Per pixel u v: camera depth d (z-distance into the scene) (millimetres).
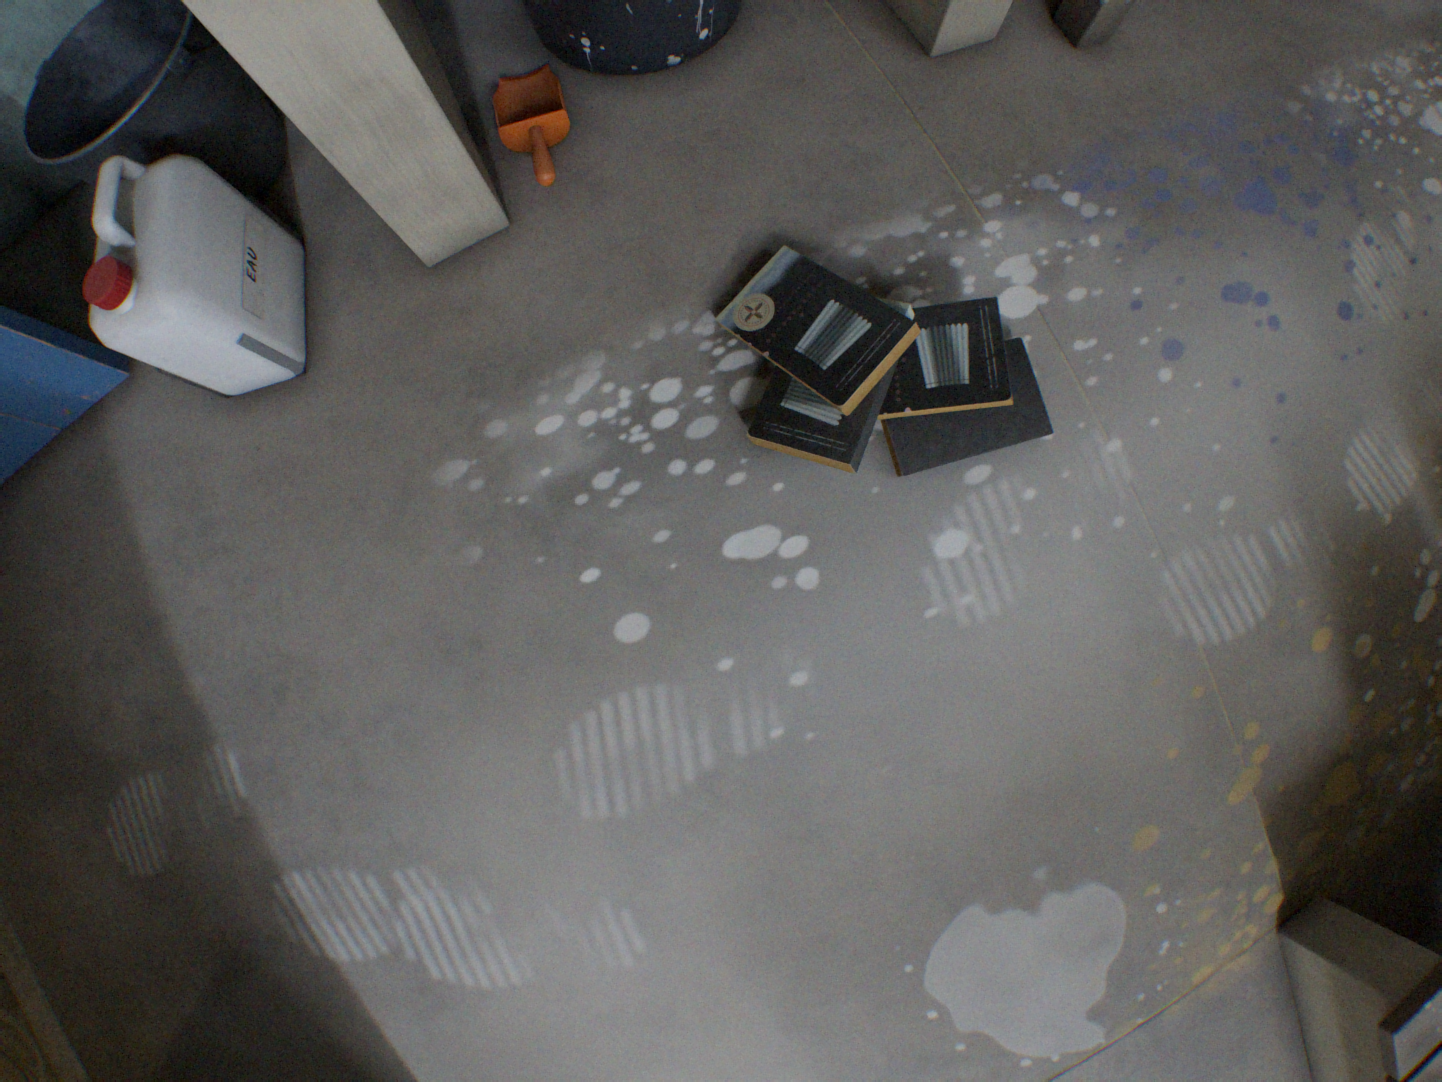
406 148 531
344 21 379
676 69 748
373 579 681
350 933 635
